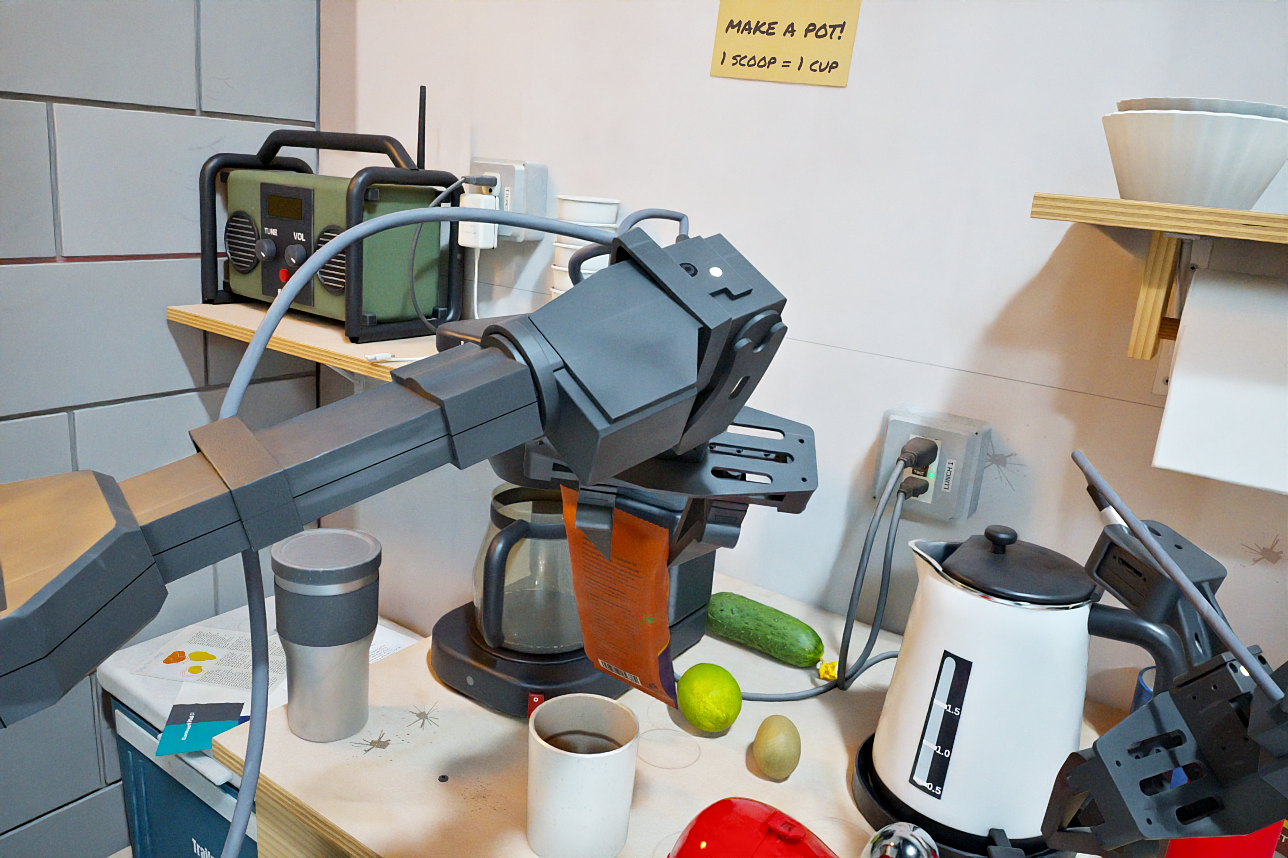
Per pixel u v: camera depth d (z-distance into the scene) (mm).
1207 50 791
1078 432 905
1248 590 842
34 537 248
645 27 1105
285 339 1170
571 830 640
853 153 987
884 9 942
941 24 913
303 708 756
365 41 1380
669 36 1088
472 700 846
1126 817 378
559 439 343
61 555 238
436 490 1455
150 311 1314
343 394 1551
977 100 907
